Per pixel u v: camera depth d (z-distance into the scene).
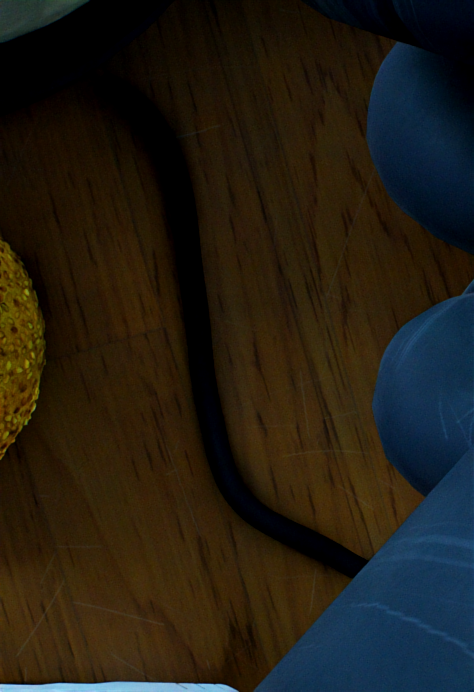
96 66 0.417
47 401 0.437
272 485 0.461
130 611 0.448
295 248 0.461
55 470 0.439
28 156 0.433
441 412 0.116
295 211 0.460
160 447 0.449
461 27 0.087
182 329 0.450
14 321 0.404
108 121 0.440
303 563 0.466
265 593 0.462
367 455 0.471
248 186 0.455
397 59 0.108
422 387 0.117
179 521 0.452
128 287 0.444
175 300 0.449
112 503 0.445
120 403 0.444
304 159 0.461
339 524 0.469
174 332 0.449
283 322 0.460
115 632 0.446
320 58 0.461
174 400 0.450
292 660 0.051
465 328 0.117
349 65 0.465
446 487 0.055
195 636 0.455
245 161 0.455
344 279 0.467
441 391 0.116
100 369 0.442
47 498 0.438
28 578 0.437
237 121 0.453
